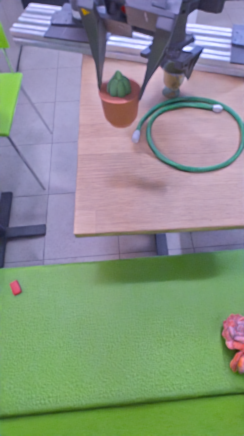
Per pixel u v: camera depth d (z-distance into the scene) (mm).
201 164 552
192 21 1073
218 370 614
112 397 589
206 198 512
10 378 606
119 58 719
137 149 571
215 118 615
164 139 584
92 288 702
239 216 494
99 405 584
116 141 581
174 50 505
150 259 741
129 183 529
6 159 1485
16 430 500
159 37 284
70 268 728
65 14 726
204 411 509
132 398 589
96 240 1254
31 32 713
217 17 2199
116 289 701
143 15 274
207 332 652
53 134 1575
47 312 674
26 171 1446
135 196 514
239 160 557
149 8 261
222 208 502
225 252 752
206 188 523
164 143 579
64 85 1787
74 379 605
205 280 713
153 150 557
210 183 529
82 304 683
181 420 474
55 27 714
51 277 716
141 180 532
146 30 338
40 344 639
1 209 1294
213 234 1270
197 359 624
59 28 711
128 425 473
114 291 699
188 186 525
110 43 689
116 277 716
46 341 642
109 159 558
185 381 604
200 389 596
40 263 1201
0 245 1205
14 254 1221
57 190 1387
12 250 1230
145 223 487
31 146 1531
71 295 694
